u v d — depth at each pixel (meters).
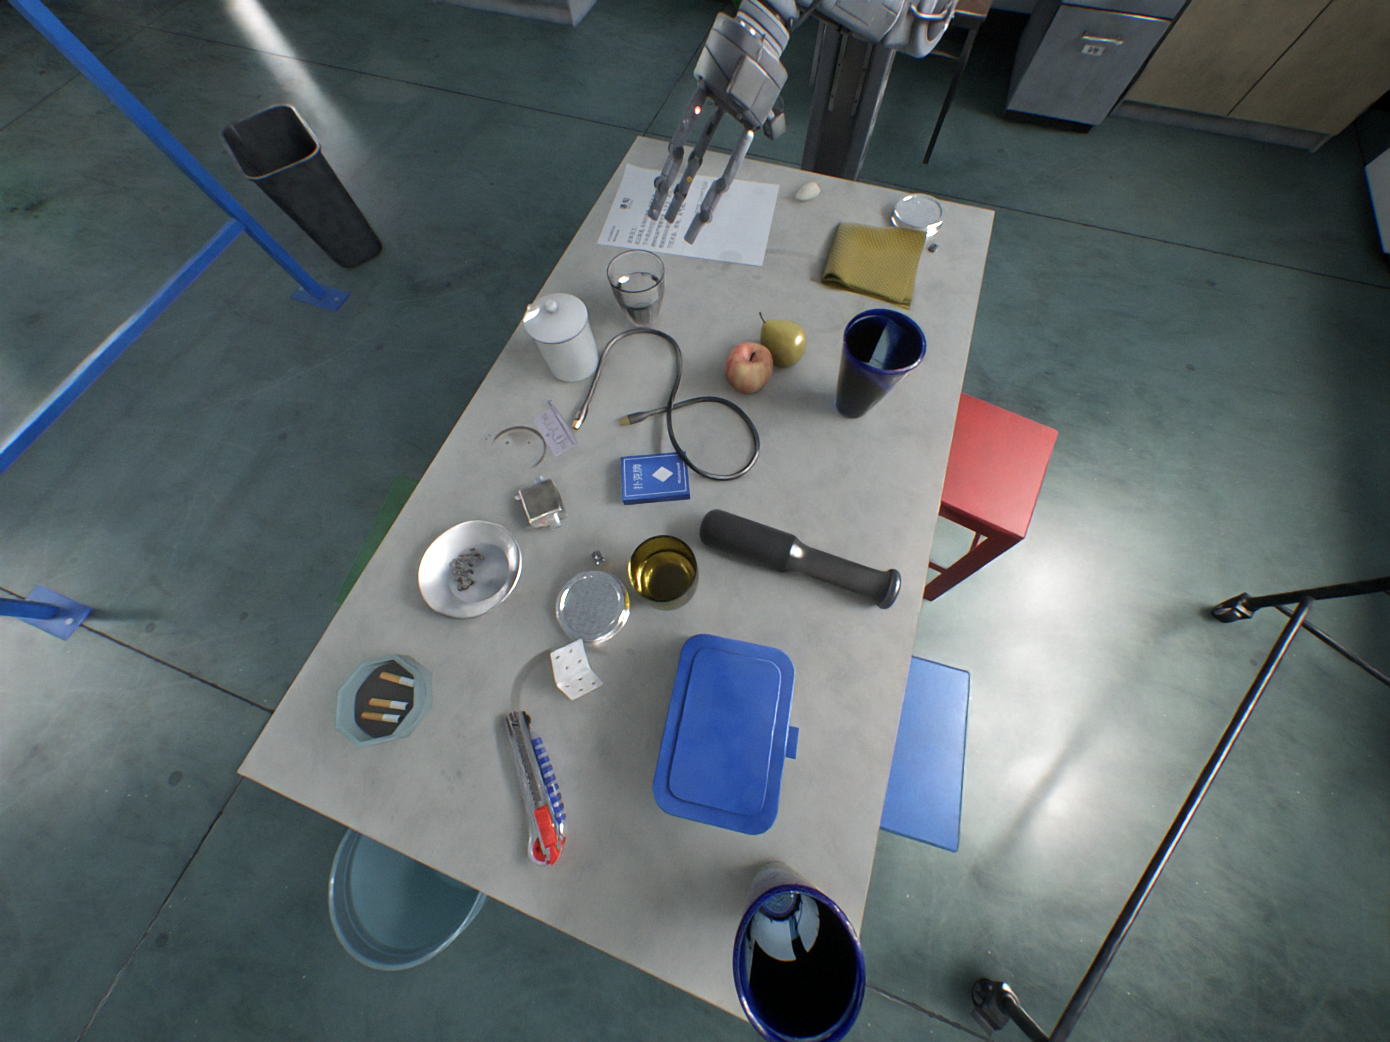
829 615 0.554
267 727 0.521
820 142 1.193
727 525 0.545
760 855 0.468
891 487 0.612
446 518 0.609
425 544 0.596
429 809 0.489
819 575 0.538
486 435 0.654
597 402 0.670
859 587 0.528
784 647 0.541
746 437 0.644
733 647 0.483
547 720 0.518
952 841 0.719
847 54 1.020
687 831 0.477
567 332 0.600
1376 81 1.713
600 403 0.670
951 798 0.740
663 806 0.433
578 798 0.490
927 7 0.611
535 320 0.603
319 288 1.730
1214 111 1.920
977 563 1.037
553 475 0.629
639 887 0.461
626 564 0.581
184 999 1.016
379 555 0.592
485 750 0.508
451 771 0.501
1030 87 1.912
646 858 0.469
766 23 0.487
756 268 0.759
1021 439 0.972
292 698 0.532
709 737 0.450
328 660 0.546
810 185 0.796
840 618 0.552
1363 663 1.092
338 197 1.602
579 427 0.656
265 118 1.577
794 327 0.643
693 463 0.605
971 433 0.980
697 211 0.810
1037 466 0.949
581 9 2.406
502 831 0.480
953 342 0.697
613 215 0.810
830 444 0.638
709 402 0.666
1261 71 1.784
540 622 0.557
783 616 0.554
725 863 0.466
